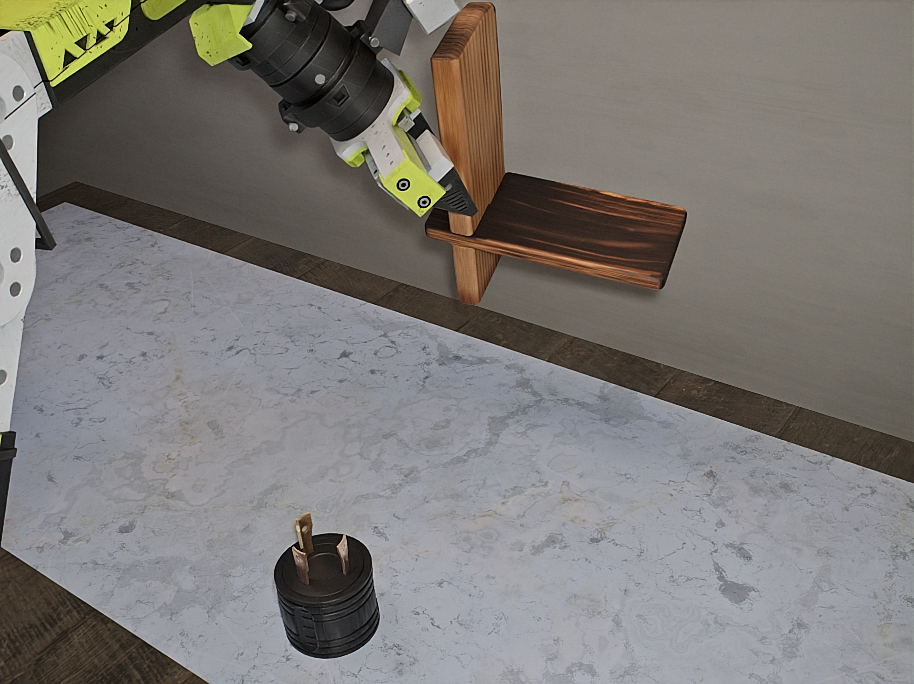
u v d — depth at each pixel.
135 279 1.223
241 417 0.973
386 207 1.272
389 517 0.842
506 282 1.209
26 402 1.017
